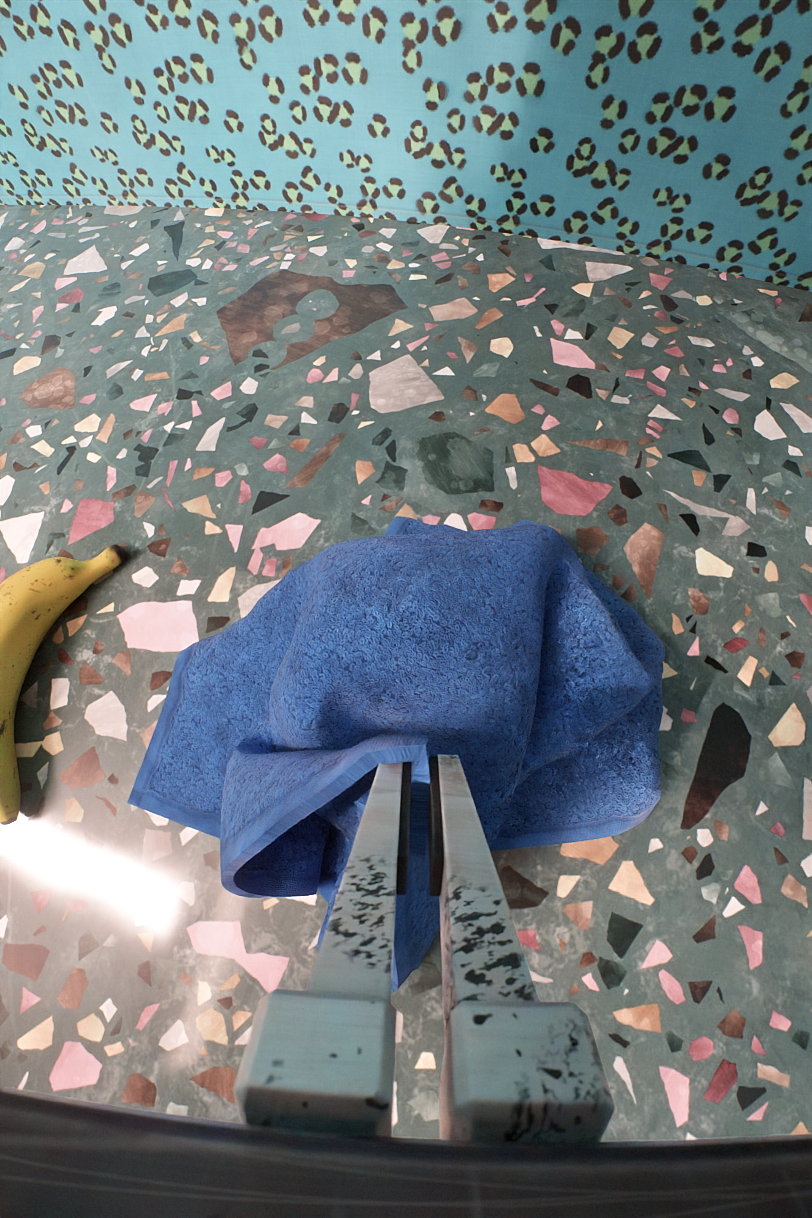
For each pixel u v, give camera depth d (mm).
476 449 281
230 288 349
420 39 257
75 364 329
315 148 332
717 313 320
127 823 215
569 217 335
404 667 167
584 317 320
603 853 202
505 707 177
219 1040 181
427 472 276
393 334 320
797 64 221
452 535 195
